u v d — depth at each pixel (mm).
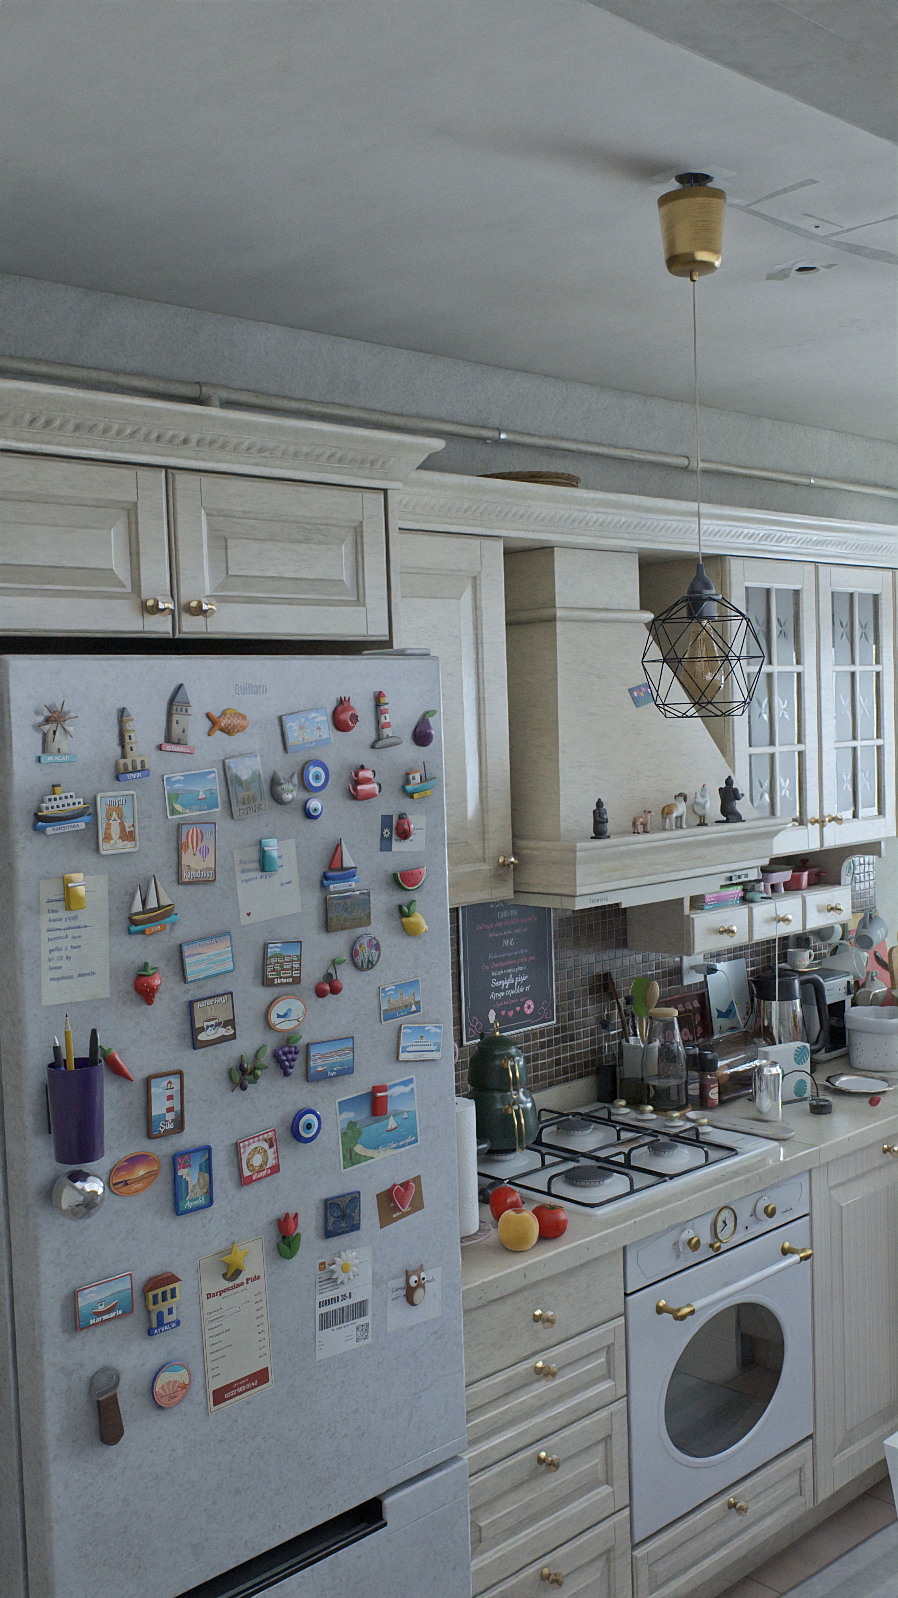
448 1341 2206
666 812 2985
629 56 1745
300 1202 2011
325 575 2245
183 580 2073
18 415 1871
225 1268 1928
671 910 3522
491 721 2824
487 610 2811
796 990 3725
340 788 2043
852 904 4323
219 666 1902
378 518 2313
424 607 2702
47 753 1732
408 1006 2135
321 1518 2047
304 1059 2010
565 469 3453
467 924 3252
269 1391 1982
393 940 2115
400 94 1831
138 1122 1835
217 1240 1919
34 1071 1738
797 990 3728
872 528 3629
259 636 2168
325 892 2029
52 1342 1761
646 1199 2819
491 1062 3022
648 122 1944
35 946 1735
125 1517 1834
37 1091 1741
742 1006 3929
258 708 1946
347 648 2423
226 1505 1938
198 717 1882
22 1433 1795
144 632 2033
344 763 2046
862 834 3728
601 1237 2648
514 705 3051
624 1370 2738
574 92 1842
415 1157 2153
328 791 2028
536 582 3088
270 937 1967
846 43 373
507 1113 3007
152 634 2045
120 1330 1824
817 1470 3189
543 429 3400
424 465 3152
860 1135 3230
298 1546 2080
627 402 3599
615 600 3180
